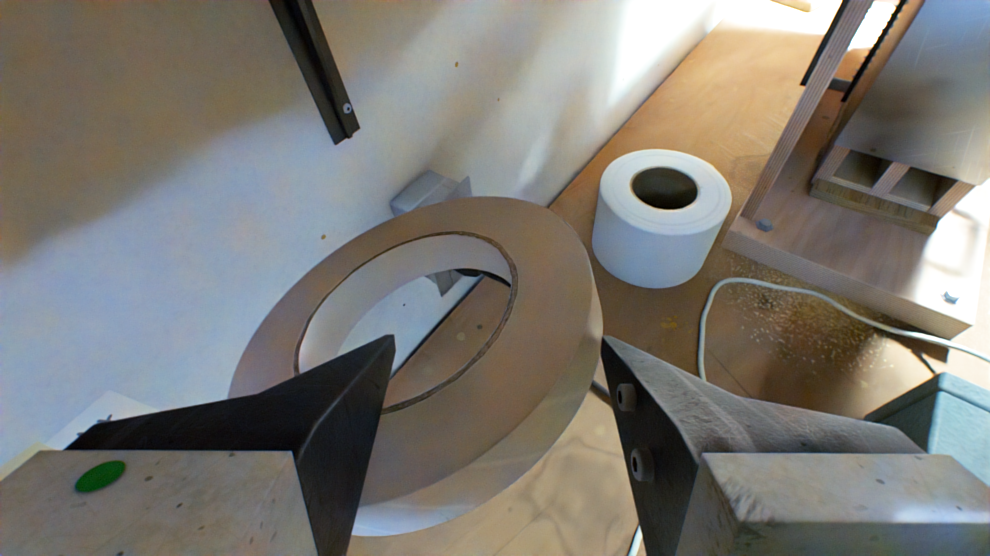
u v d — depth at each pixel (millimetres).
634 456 86
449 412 109
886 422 398
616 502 418
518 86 477
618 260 551
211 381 324
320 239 348
